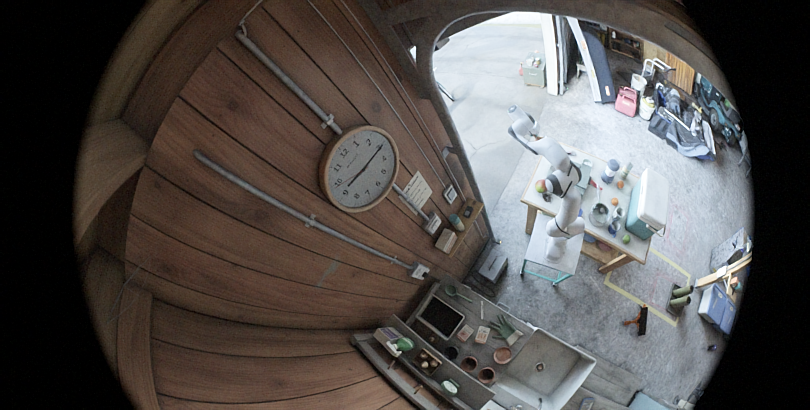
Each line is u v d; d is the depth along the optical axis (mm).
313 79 459
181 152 272
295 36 355
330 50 444
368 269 972
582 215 1199
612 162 1043
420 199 1040
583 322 1469
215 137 334
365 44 506
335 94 528
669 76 1160
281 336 648
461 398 792
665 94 1235
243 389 304
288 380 465
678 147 1220
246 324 554
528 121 986
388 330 1055
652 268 1209
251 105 372
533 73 2678
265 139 441
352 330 1073
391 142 707
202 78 239
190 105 251
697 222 855
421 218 1121
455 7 316
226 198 412
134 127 140
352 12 413
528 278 1950
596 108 2215
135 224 187
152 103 169
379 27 486
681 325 635
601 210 1055
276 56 354
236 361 375
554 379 1030
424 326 1397
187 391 141
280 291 646
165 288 286
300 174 561
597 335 1323
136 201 183
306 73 436
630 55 1991
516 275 2023
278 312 666
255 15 245
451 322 1290
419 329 1402
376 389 688
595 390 945
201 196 352
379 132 654
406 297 1397
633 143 1754
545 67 2588
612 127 1996
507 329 1144
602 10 123
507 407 895
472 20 363
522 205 2297
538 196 1441
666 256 1122
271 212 533
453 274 1909
